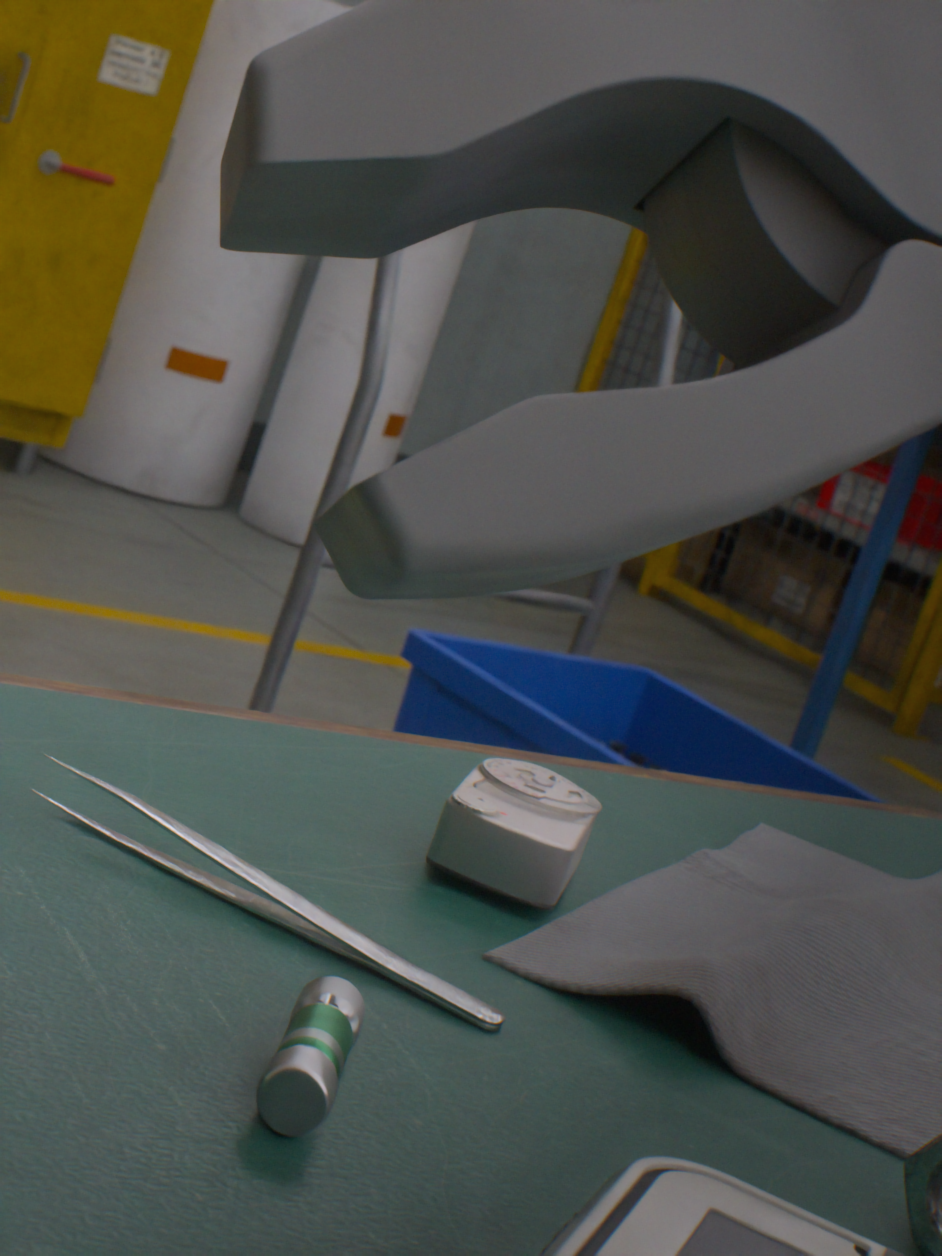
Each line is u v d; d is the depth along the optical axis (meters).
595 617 2.939
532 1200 0.446
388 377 4.997
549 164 0.385
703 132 0.361
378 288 2.703
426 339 5.013
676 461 0.335
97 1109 0.431
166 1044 0.467
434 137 0.344
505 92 0.343
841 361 0.333
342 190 0.365
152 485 5.072
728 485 0.333
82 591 4.136
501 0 0.344
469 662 2.673
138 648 3.881
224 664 3.944
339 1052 0.457
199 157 4.971
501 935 0.587
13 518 4.523
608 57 0.341
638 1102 0.508
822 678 3.156
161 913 0.535
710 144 0.362
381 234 0.394
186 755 0.655
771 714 4.843
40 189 4.696
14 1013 0.460
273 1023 0.492
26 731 0.634
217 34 4.949
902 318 0.334
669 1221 0.387
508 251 5.864
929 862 0.782
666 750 2.748
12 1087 0.429
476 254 5.827
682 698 2.744
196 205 4.979
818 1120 0.527
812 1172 0.497
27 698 0.663
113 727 0.661
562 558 0.339
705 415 0.334
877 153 0.337
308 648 4.219
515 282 5.898
